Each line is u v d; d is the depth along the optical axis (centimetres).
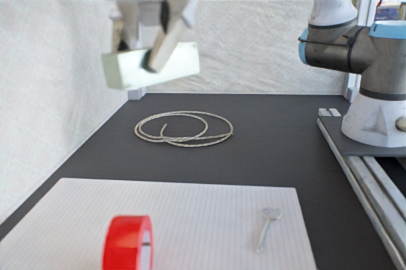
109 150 70.0
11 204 50.7
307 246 42.7
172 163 64.1
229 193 54.2
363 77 59.4
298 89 102.5
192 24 33.8
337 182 56.4
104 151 69.6
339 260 40.4
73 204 52.4
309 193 53.6
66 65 65.7
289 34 96.1
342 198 52.1
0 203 48.3
